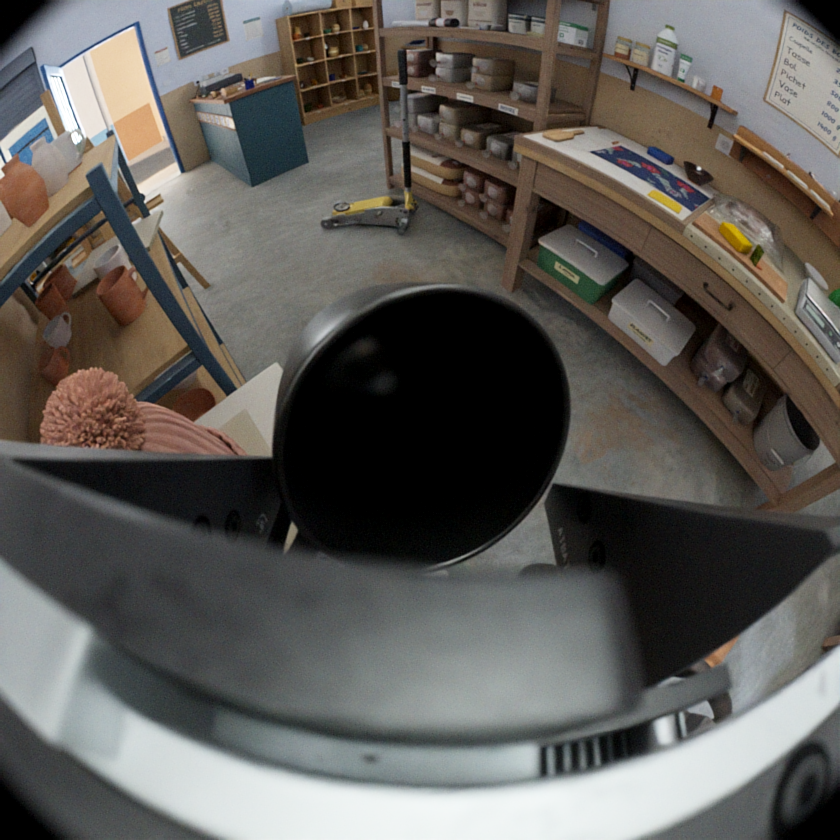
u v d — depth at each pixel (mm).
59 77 868
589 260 1388
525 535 1223
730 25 354
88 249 1058
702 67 638
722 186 997
